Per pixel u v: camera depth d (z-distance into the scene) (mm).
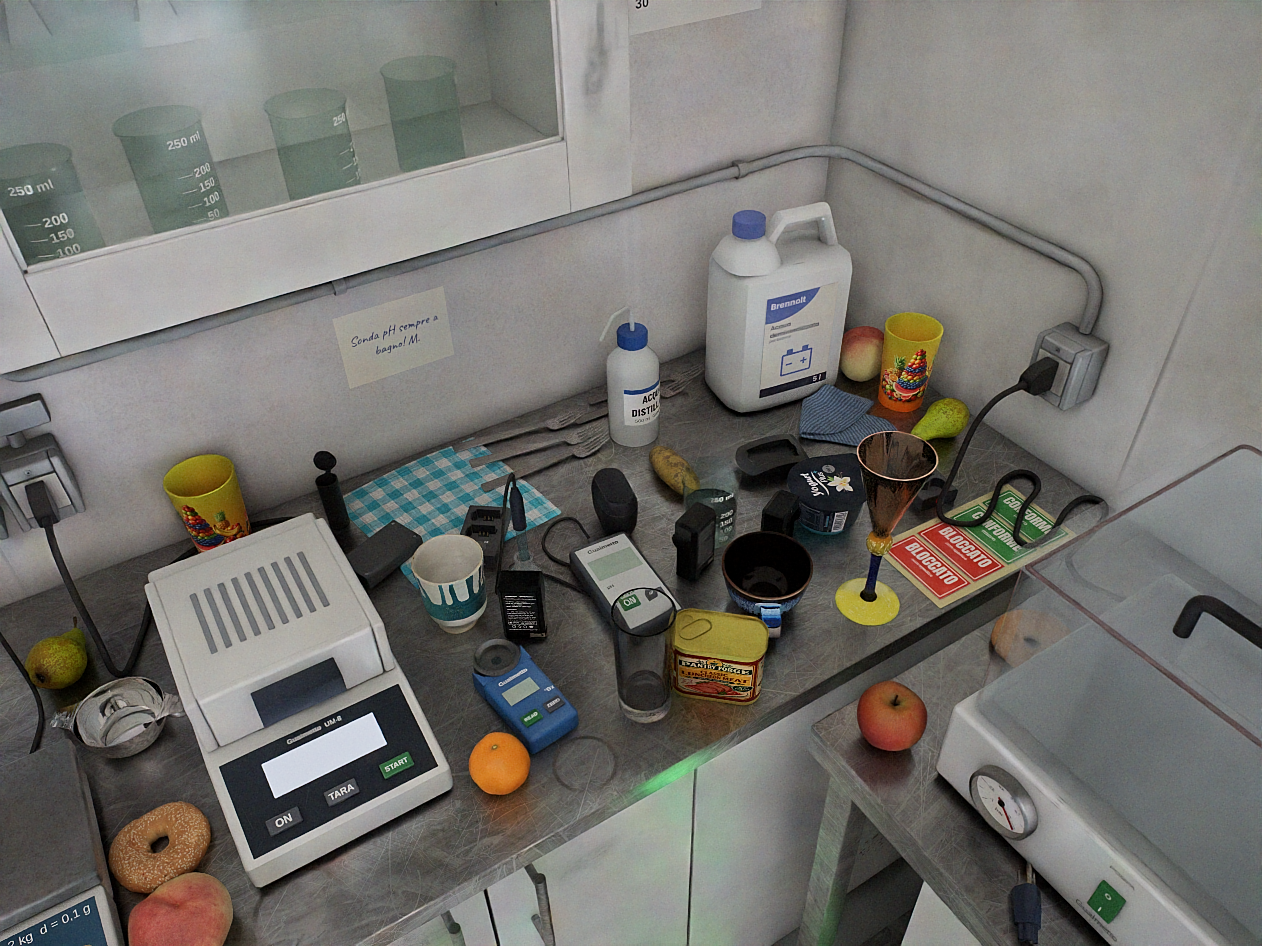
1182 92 1012
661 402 1471
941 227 1358
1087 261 1179
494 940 1081
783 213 1319
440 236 883
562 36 840
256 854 882
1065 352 1185
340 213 821
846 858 1179
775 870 1425
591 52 862
